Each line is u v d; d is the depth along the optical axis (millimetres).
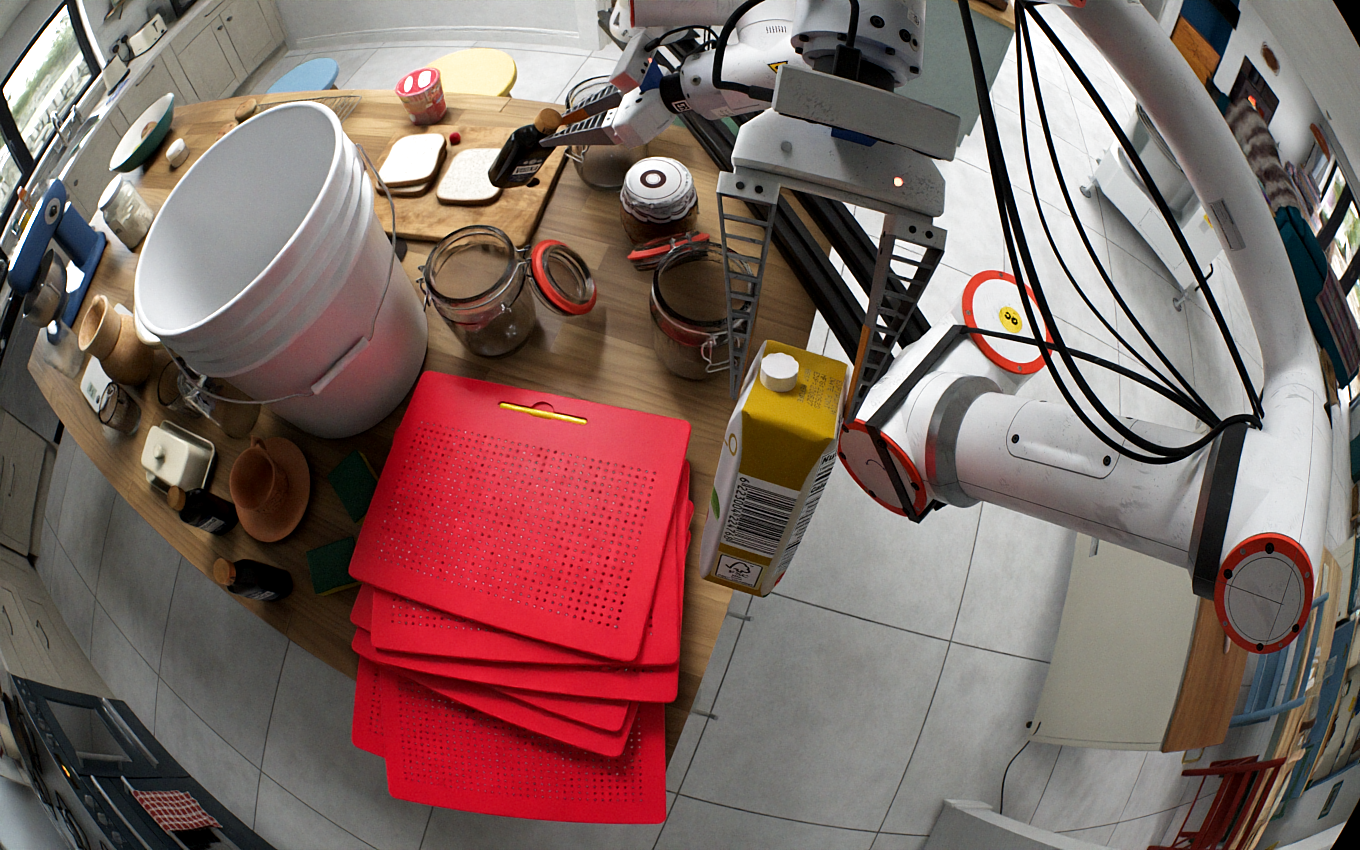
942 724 1432
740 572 434
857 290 1880
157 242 492
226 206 594
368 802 1364
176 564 1591
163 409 799
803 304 830
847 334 776
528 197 879
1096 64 2586
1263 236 175
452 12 2232
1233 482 204
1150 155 1561
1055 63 2489
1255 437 201
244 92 2405
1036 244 1965
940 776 1374
